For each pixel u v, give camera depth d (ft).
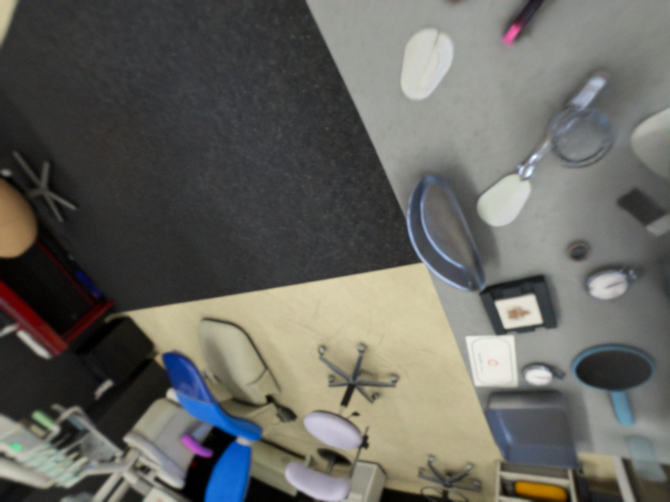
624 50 0.999
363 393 7.533
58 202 8.676
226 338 8.421
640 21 0.952
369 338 6.882
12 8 5.418
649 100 1.044
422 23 1.174
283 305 7.300
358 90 1.410
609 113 1.107
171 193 6.615
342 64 1.369
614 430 1.977
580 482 6.381
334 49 1.343
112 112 5.957
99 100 5.905
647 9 0.934
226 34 4.346
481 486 9.051
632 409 1.826
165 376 11.771
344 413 9.190
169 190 6.587
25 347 9.467
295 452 12.697
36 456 5.258
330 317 6.947
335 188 5.163
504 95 1.211
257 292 7.384
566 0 0.984
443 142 1.405
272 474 11.890
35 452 5.261
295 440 11.869
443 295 1.871
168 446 8.542
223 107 5.043
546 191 1.349
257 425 8.952
